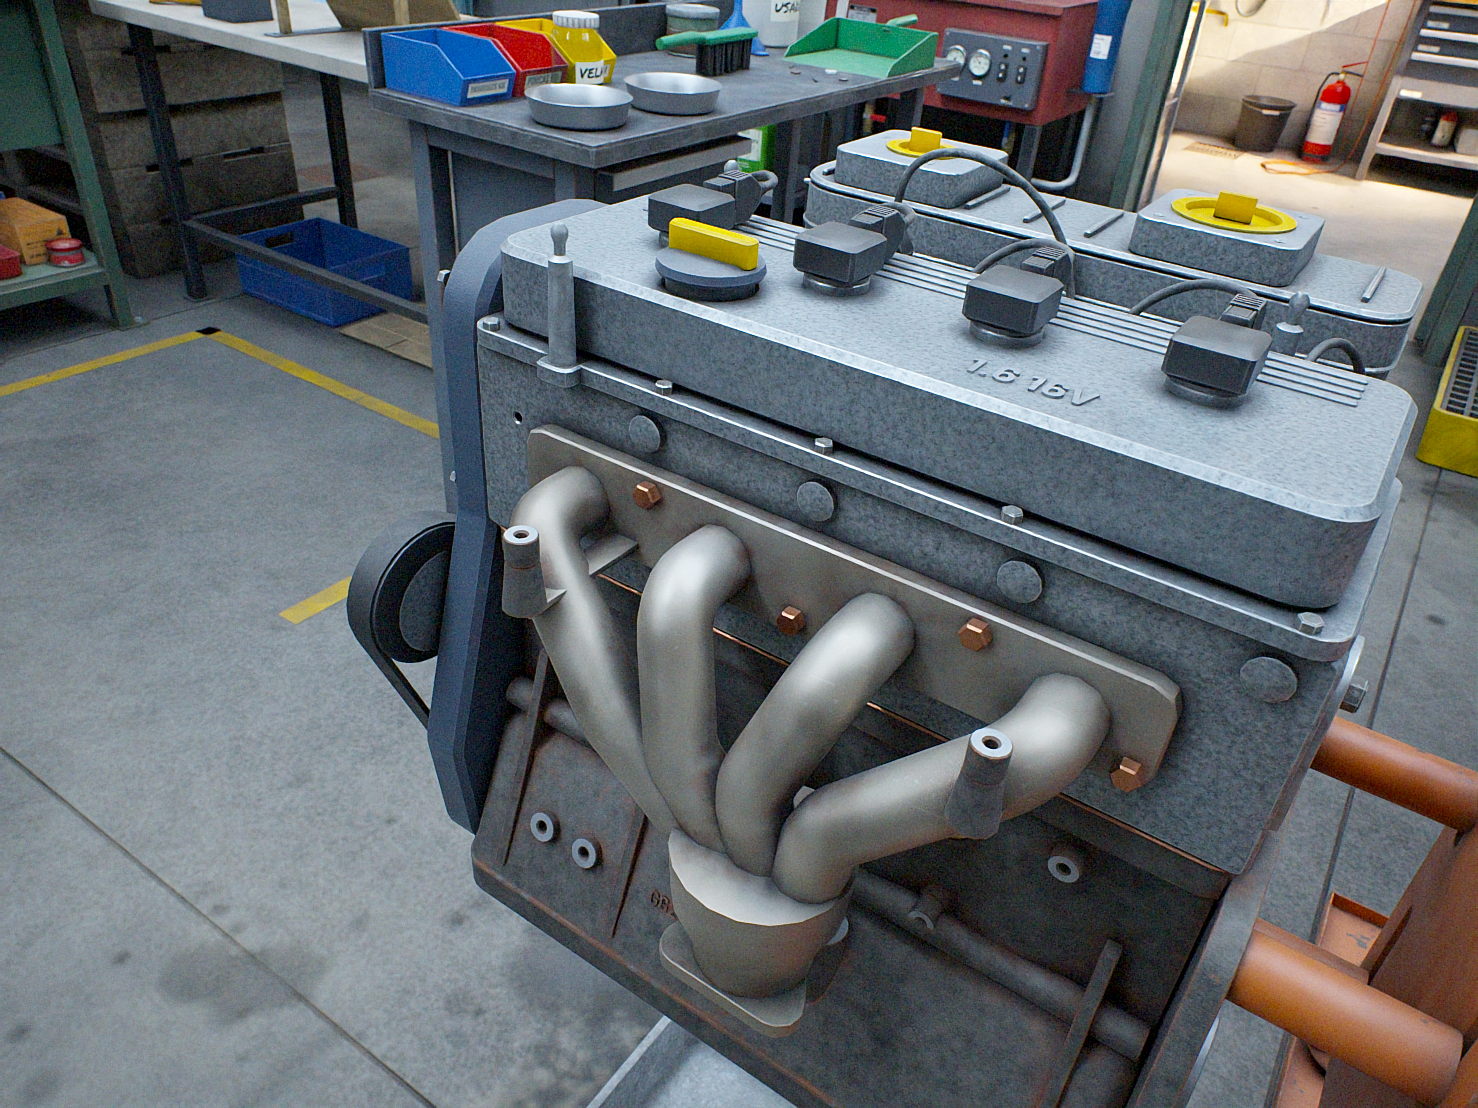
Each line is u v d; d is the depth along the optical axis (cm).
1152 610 42.5
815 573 50.2
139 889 143.8
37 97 259.9
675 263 49.9
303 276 279.7
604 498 56.0
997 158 72.6
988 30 320.2
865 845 45.3
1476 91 517.1
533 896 71.8
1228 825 44.7
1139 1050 52.9
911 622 48.2
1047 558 43.3
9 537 208.7
